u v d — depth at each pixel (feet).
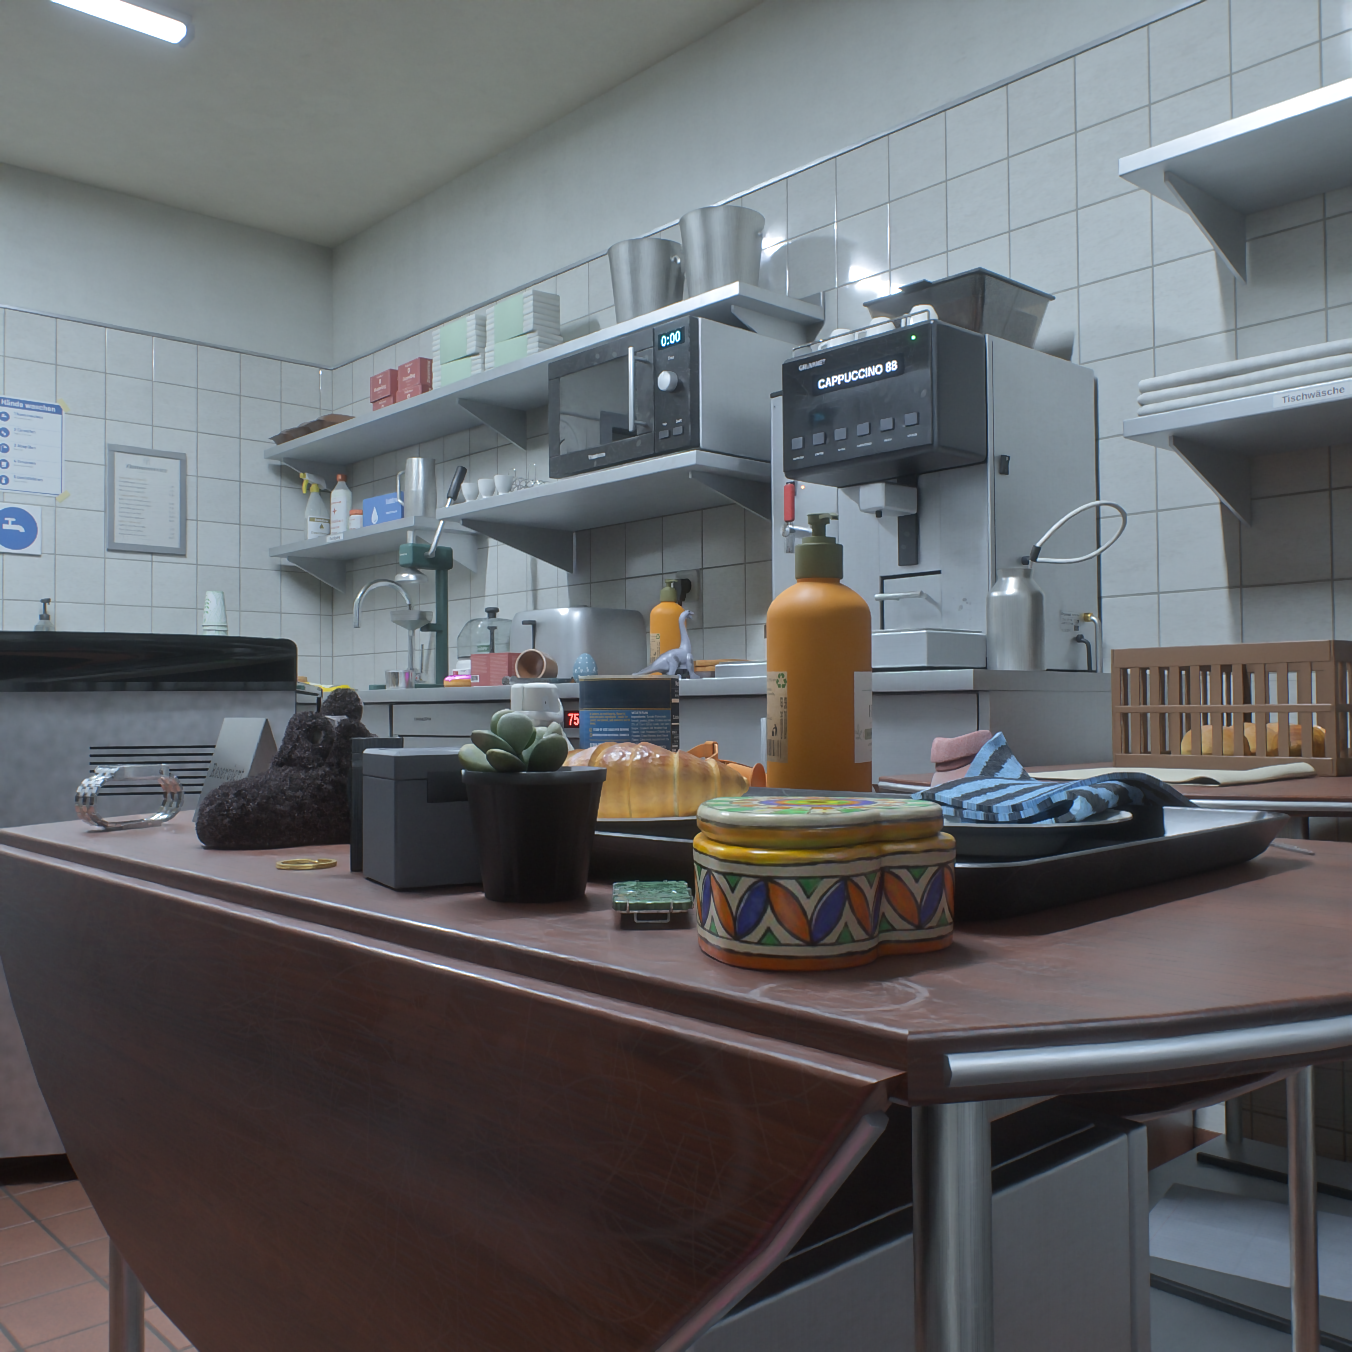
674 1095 1.222
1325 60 6.957
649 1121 1.248
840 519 7.887
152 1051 2.203
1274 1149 6.534
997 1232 2.171
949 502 7.292
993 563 7.099
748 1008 1.210
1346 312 6.862
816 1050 1.141
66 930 2.548
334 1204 1.717
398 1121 1.597
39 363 13.117
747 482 9.213
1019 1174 2.255
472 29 10.479
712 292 9.134
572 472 9.666
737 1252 1.158
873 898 1.363
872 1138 1.082
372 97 11.623
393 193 13.773
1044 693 6.451
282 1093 1.835
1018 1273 2.211
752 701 7.286
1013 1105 1.363
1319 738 5.224
